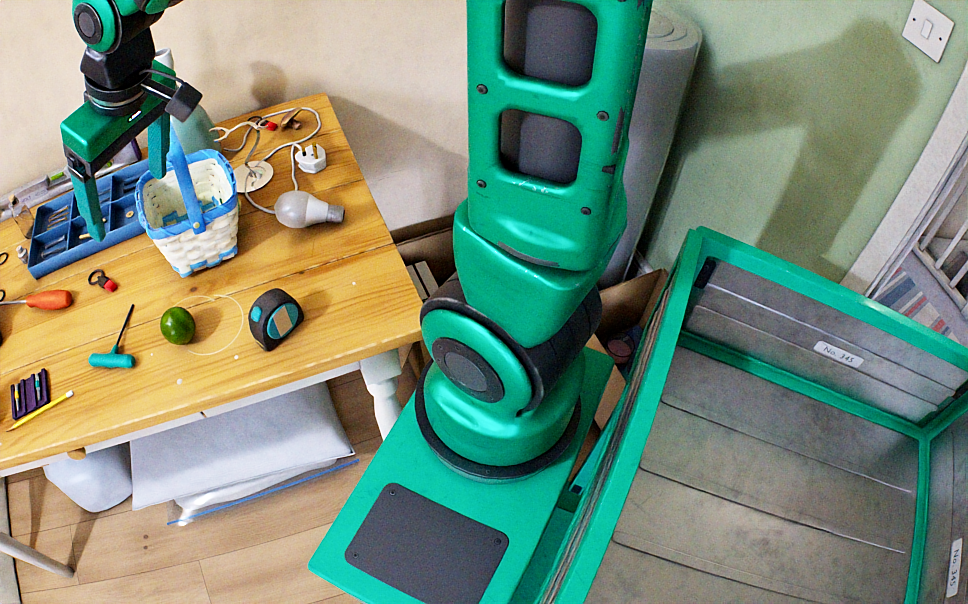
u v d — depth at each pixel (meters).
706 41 1.129
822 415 0.555
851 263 0.939
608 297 1.448
